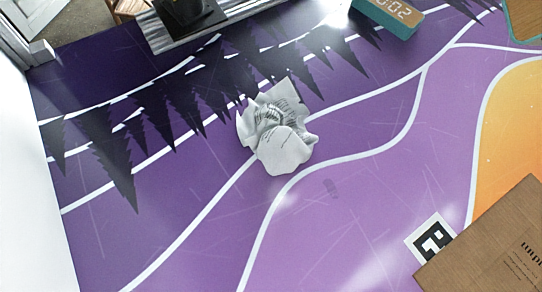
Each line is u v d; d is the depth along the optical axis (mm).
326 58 563
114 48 553
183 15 550
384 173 458
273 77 537
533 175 462
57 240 370
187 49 560
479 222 424
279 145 430
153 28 553
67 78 517
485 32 615
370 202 435
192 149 463
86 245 392
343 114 506
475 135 497
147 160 452
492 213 430
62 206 414
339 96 523
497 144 490
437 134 495
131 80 521
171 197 427
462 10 645
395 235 415
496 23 629
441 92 536
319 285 381
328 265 393
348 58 566
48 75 518
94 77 520
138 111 492
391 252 404
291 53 566
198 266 386
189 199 426
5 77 439
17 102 439
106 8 1627
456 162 472
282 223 416
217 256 392
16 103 435
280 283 380
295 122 473
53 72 522
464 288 382
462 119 511
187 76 530
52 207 396
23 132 415
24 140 407
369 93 529
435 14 635
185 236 403
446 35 606
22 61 506
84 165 444
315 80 537
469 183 456
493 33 615
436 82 547
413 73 555
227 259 391
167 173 443
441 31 611
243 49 565
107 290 369
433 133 495
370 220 423
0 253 269
